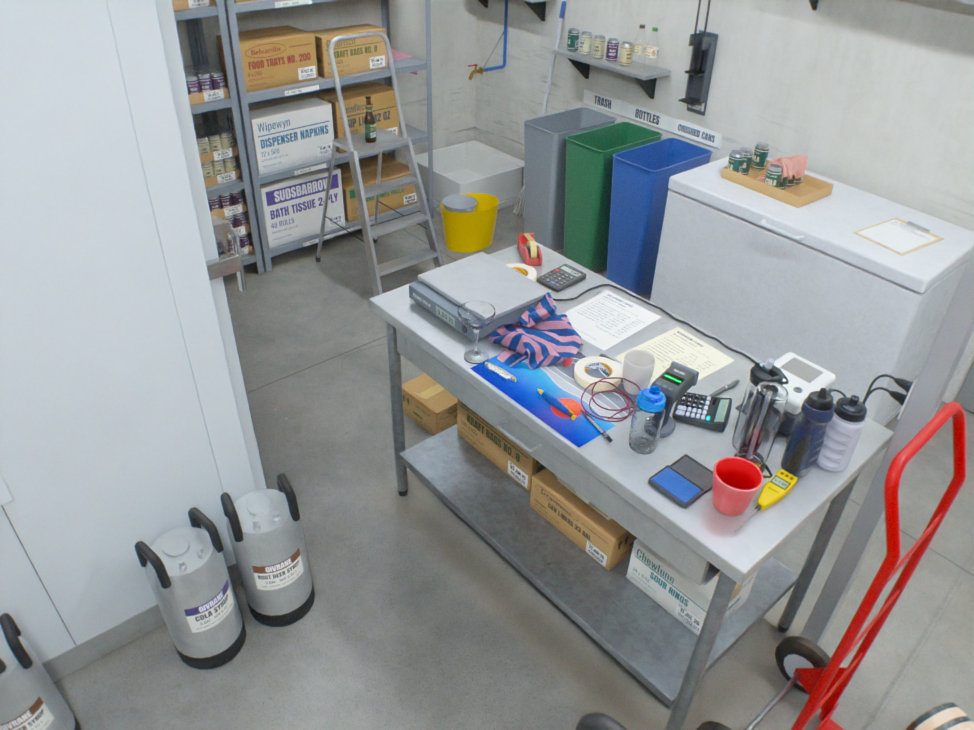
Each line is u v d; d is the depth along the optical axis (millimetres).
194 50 3830
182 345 1930
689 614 2075
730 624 2117
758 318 3227
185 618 2044
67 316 1691
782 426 1846
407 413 3207
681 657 2026
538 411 1910
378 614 2393
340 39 3493
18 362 1660
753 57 3536
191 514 2056
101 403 1849
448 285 2274
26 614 1973
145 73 1561
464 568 2558
